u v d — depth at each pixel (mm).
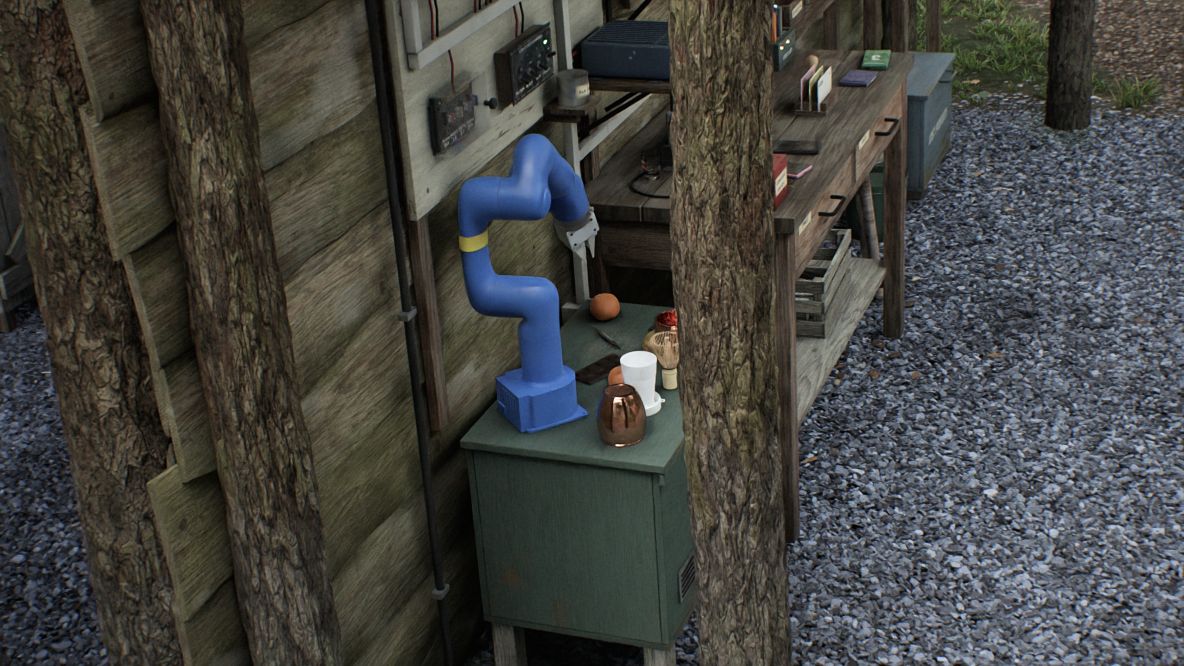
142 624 2903
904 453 4570
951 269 5585
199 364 2704
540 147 3348
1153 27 7732
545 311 3416
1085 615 3873
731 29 2547
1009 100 6980
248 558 2820
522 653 3705
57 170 2583
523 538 3528
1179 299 5288
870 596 3993
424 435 3415
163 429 2779
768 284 2756
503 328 3819
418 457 3485
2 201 5521
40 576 4308
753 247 2714
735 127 2611
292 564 2821
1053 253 5629
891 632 3889
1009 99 7001
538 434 3468
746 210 2676
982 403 4824
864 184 5294
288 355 2715
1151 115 6721
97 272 2652
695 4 2540
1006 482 4404
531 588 3573
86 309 2669
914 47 6949
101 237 2634
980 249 5712
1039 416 4689
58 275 2658
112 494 2807
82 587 4258
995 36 7729
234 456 2736
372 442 3314
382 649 3432
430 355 3437
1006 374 4966
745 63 2575
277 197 2917
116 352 2706
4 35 2504
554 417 3486
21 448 4912
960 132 6708
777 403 2862
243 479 2748
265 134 2854
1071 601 3926
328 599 2898
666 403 3549
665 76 3833
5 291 5541
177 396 2706
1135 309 5234
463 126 3391
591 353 3776
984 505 4311
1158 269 5468
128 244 2540
